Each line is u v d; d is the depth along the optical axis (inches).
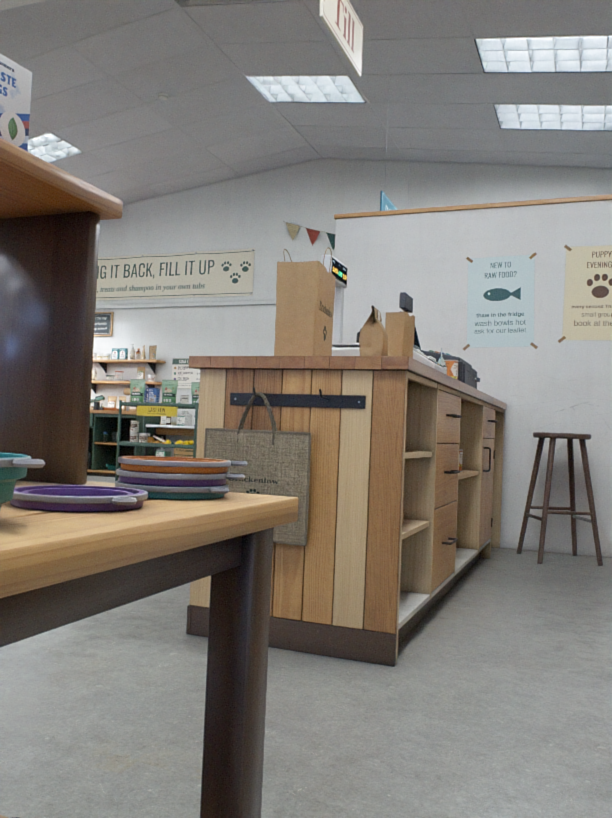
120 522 24.02
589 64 238.27
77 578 22.65
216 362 95.88
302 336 97.14
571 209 183.98
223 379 96.12
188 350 389.37
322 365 90.54
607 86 246.81
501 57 241.65
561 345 183.30
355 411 89.39
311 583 90.42
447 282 194.36
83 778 55.93
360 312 202.67
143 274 401.43
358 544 88.46
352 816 52.02
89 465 386.74
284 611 91.52
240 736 32.97
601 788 57.85
